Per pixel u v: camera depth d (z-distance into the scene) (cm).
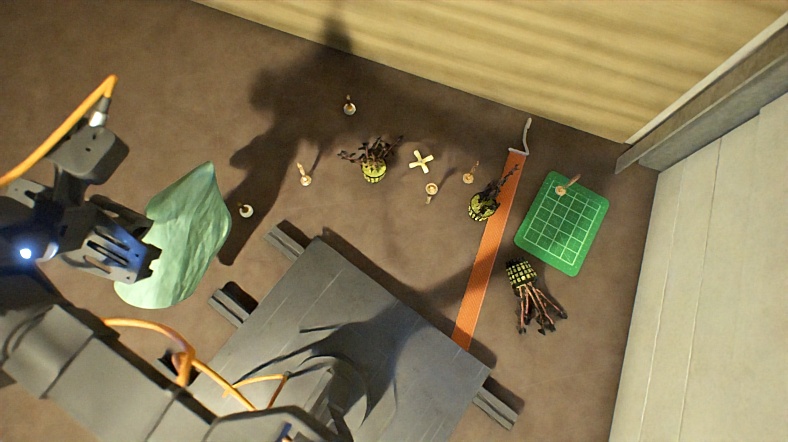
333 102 83.4
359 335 65.6
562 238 75.7
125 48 86.0
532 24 63.7
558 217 76.9
